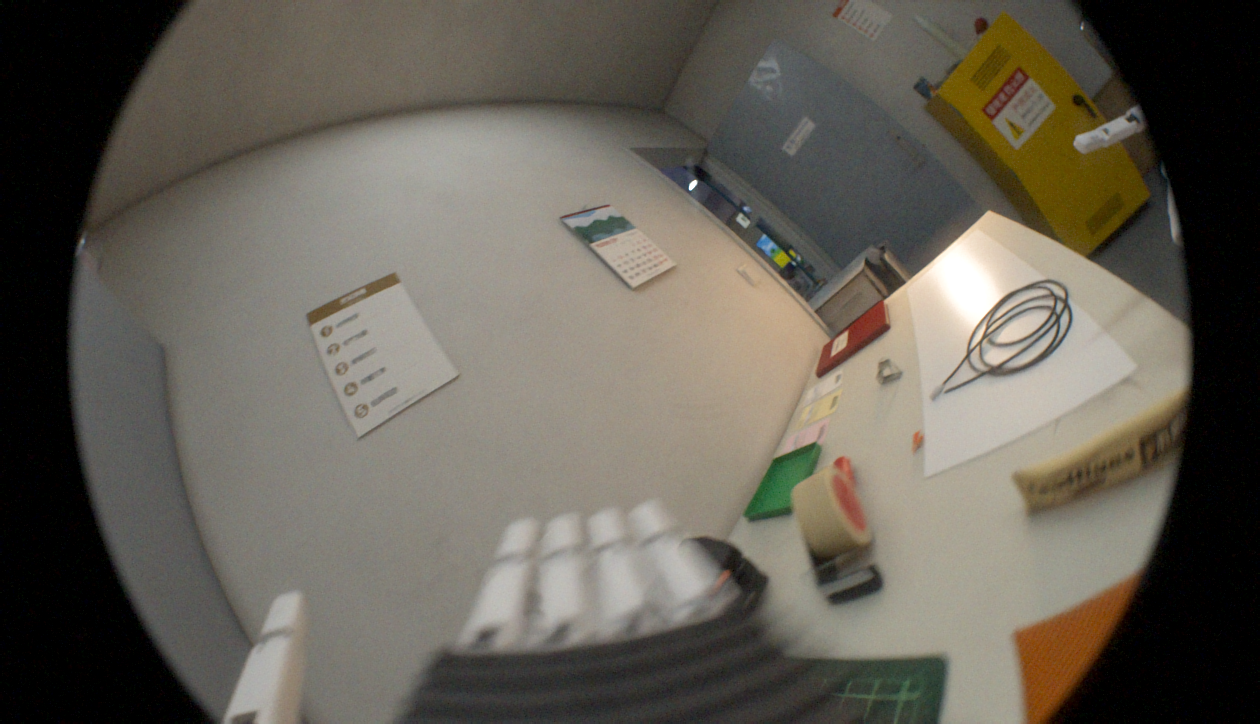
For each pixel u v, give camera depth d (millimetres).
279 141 601
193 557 145
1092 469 76
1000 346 275
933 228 1203
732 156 1768
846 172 1390
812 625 237
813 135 1401
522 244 761
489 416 514
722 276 1034
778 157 1595
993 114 643
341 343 453
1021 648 61
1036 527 112
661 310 823
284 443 330
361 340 474
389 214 645
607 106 1690
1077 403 127
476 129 1005
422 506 393
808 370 954
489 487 453
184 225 337
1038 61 370
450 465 445
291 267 466
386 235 612
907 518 253
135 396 142
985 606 109
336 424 389
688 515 552
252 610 179
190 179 378
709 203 6189
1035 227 819
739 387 785
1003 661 66
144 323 220
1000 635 82
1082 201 486
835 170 1425
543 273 736
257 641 158
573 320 696
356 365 449
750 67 1543
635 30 1311
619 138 1410
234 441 280
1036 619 66
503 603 74
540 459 511
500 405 533
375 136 783
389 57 703
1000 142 680
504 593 79
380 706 199
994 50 489
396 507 374
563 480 506
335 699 173
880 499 314
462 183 805
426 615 309
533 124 1182
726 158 1799
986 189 1015
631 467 566
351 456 379
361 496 357
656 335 768
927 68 918
